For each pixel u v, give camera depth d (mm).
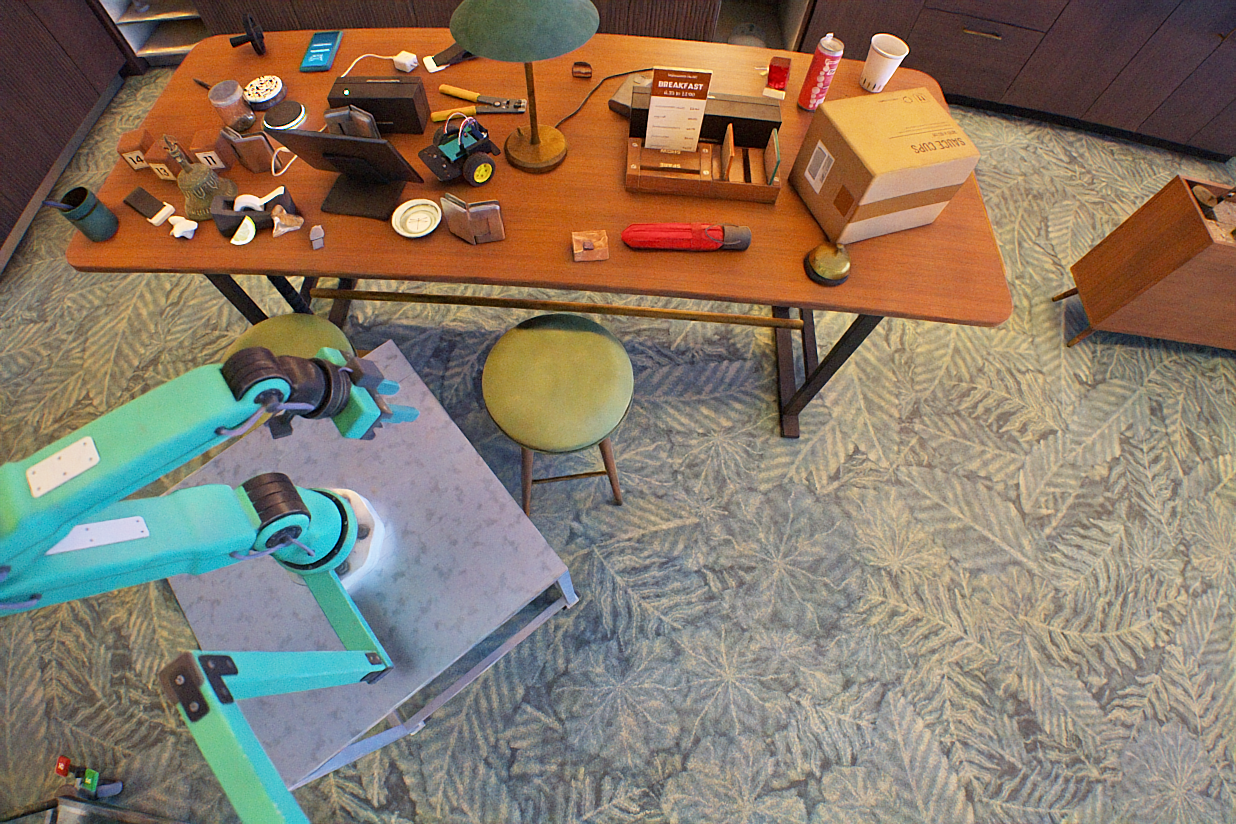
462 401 1880
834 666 1592
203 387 485
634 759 1483
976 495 1811
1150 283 1639
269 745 784
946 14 2139
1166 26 1988
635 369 1949
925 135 923
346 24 2369
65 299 2001
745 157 1107
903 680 1580
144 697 1475
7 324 1950
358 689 824
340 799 1410
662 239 995
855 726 1528
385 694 823
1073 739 1513
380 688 826
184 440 467
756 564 1703
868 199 931
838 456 1849
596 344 1221
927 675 1586
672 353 1979
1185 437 1931
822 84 1134
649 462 1819
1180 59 2105
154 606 1577
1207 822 1410
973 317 1003
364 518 882
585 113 1174
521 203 1066
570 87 1208
